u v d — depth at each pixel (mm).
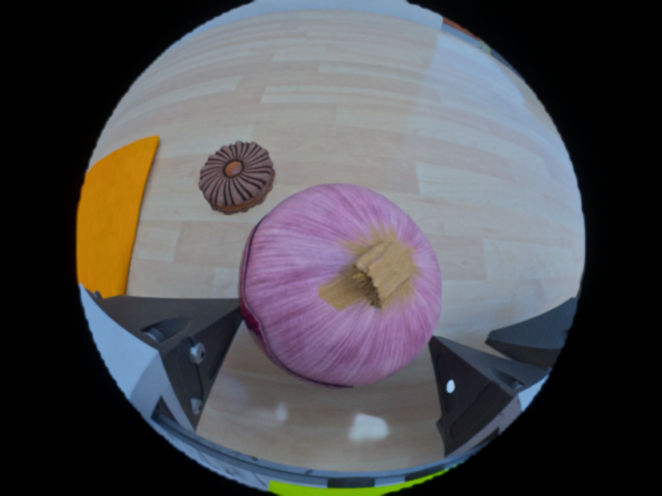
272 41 241
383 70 214
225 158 147
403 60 228
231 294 133
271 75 204
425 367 122
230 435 102
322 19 286
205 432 101
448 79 221
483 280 140
